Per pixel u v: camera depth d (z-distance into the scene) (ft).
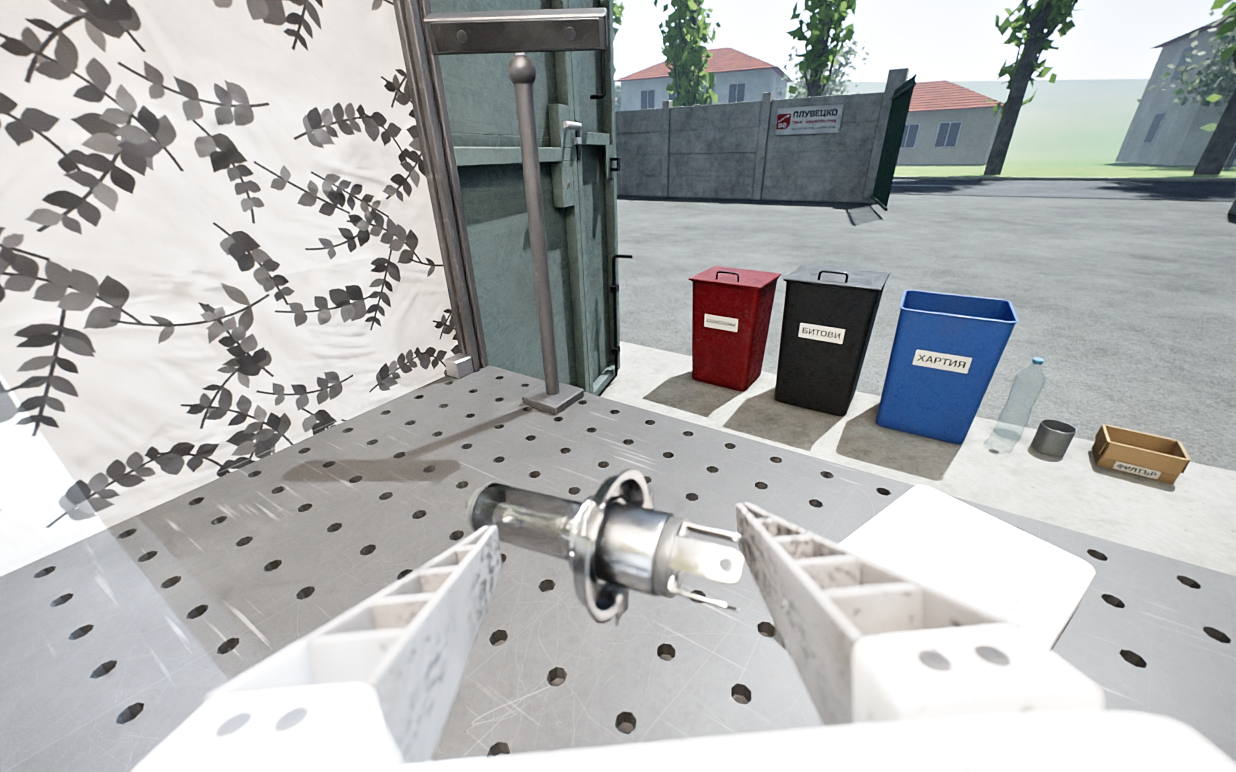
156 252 1.350
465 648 0.356
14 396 1.191
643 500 0.493
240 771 0.195
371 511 1.441
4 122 1.086
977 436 6.053
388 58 1.760
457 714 0.911
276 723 0.210
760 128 33.308
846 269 6.530
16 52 1.078
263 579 1.215
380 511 1.440
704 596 1.154
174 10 1.271
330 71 1.611
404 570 1.234
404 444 1.774
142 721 0.911
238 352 1.574
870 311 5.799
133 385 1.374
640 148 38.848
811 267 6.682
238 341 1.566
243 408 1.623
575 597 1.147
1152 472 5.190
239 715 0.216
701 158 36.515
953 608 0.260
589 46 1.461
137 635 1.077
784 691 0.938
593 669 0.986
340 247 1.770
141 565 1.265
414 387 2.188
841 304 5.922
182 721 0.910
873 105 29.584
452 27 1.430
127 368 1.355
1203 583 1.148
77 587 1.203
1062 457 5.613
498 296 4.433
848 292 5.819
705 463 1.629
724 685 0.951
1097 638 1.026
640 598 1.141
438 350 2.254
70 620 1.116
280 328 1.663
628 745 0.858
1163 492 5.018
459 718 0.905
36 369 1.212
